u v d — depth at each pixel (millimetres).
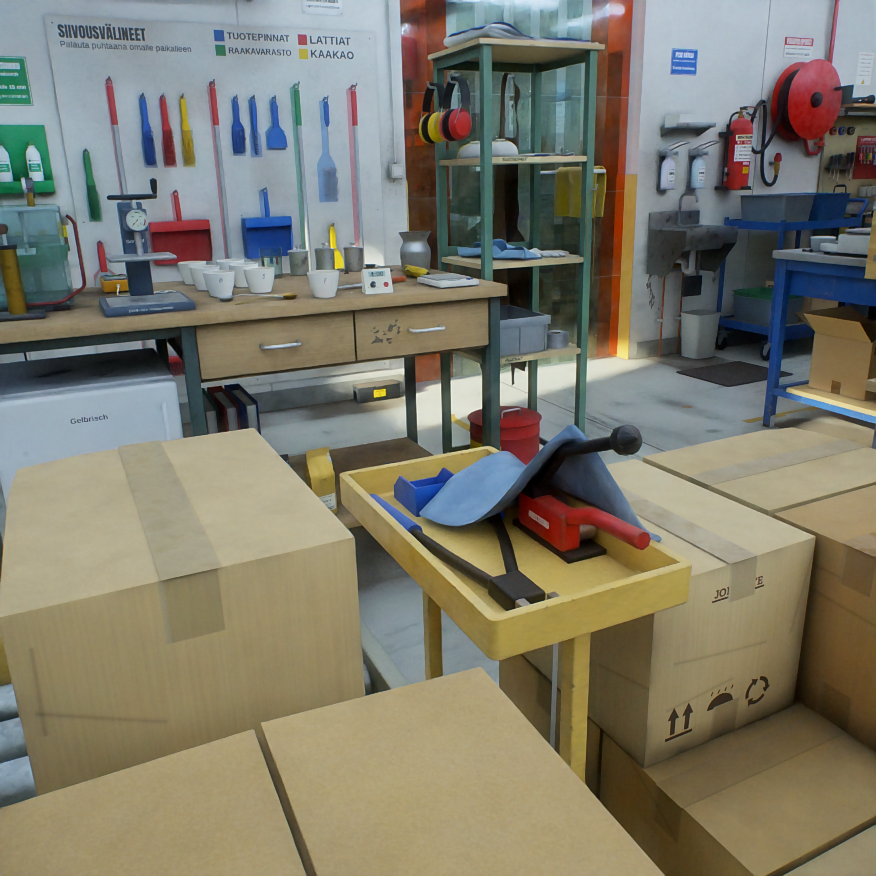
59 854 390
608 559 1014
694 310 5470
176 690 690
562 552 1018
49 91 3572
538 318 2844
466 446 3246
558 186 3005
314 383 4488
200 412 2125
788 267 3668
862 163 5844
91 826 407
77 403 2011
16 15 3445
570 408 4320
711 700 1120
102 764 680
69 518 788
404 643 2178
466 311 2394
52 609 628
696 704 1108
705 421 4038
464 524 1073
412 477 1251
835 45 5460
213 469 912
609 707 1148
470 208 8019
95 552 714
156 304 2023
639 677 1072
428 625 1295
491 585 919
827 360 3674
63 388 2048
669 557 921
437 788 423
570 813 407
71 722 659
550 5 6732
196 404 2114
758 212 5183
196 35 3753
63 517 790
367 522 1109
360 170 4262
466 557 1029
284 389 4422
